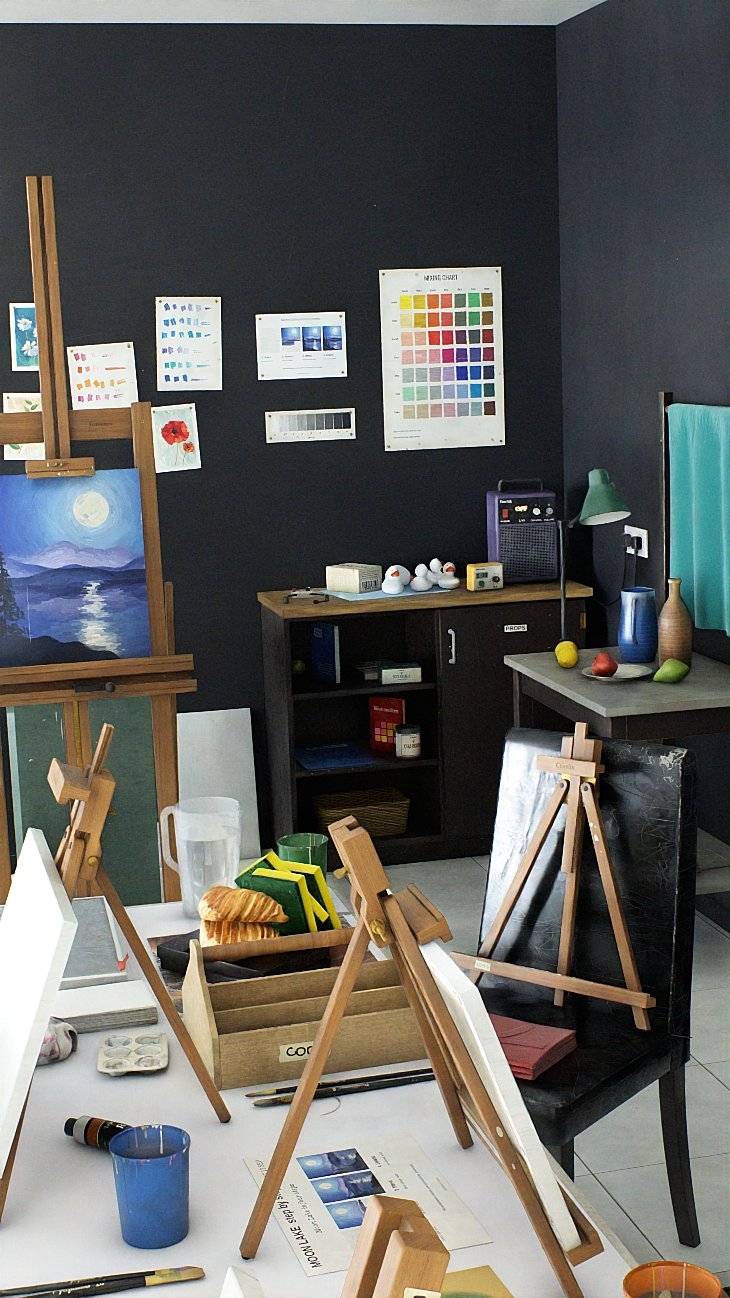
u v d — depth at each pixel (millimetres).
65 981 2719
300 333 5902
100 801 2148
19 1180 2145
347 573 5873
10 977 2194
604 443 5813
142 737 5109
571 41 5822
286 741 5743
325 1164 2160
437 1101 2330
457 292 6008
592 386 5878
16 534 4567
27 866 2294
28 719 5023
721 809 5148
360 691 5750
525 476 6169
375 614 5709
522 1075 3018
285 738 5756
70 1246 1985
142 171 5702
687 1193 3340
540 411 6145
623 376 5616
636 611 5023
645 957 3251
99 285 5725
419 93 5875
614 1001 3286
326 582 6057
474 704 5817
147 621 4656
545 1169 1789
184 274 5784
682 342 5169
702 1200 3575
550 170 6022
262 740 6089
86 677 4571
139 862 5164
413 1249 1003
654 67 5208
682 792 3225
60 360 4590
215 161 5752
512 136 5972
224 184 5770
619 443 5690
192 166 5737
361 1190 2091
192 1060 2255
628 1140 3853
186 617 5961
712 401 5005
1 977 2254
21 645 4583
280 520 5986
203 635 5984
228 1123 2286
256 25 5716
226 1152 2202
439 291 5993
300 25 5749
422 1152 2183
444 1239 1971
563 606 5244
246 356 5874
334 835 1899
